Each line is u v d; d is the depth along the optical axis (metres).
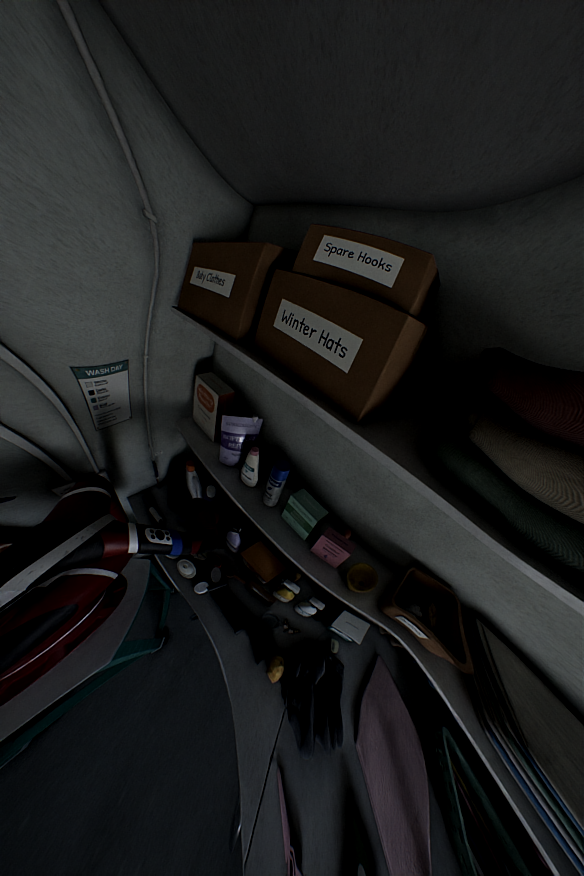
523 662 0.504
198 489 1.123
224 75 0.361
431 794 0.663
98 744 0.956
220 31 0.331
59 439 0.632
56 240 0.454
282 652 0.711
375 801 0.611
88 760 0.943
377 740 0.654
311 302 0.377
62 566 0.348
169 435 1.144
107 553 0.387
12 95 0.412
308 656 0.698
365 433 0.369
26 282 0.459
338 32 0.267
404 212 0.407
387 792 0.624
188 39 0.366
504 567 0.480
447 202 0.348
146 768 0.944
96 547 0.369
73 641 0.653
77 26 0.415
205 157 0.533
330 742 0.600
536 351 0.343
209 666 1.087
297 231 0.607
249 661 0.663
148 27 0.399
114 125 0.440
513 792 0.435
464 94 0.259
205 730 0.993
